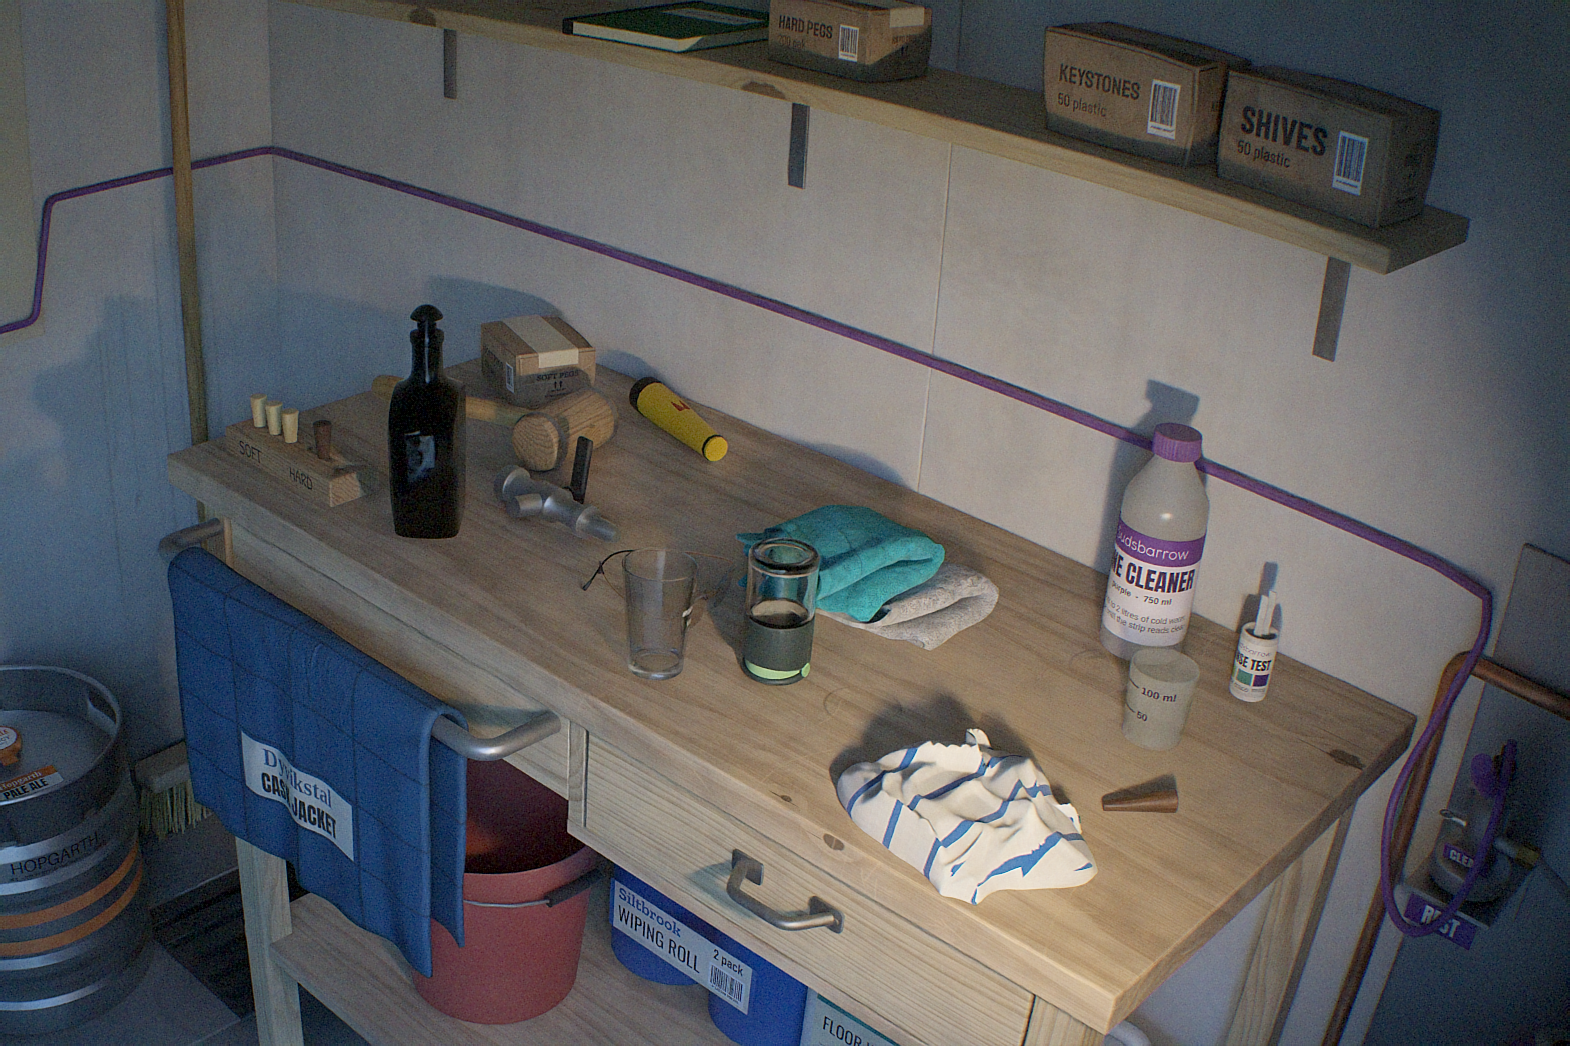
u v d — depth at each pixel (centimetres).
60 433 246.9
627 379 209.3
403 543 170.7
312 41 234.8
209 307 255.9
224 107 242.7
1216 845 128.9
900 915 131.8
